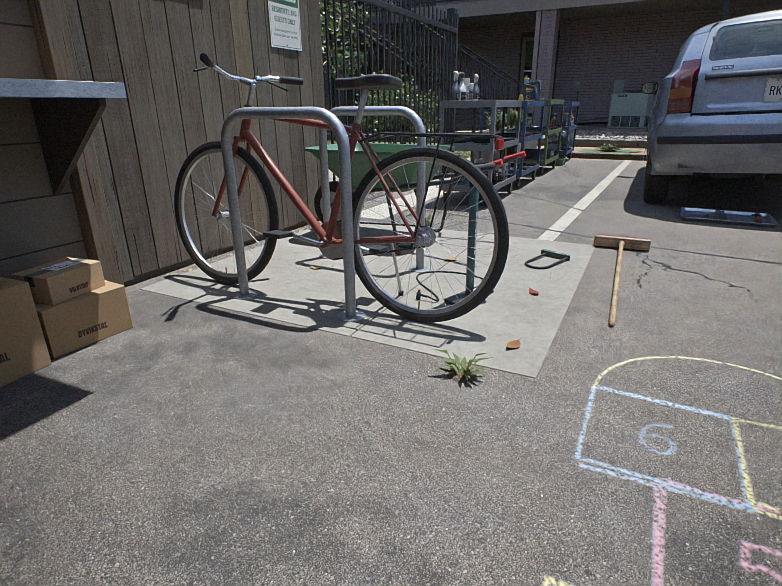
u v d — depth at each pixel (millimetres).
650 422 1351
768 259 2749
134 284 2448
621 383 1541
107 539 1000
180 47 2468
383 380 1570
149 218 2467
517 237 3237
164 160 2484
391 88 1839
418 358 1705
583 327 1931
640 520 1034
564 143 8105
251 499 1098
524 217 3829
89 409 1433
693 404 1431
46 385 1559
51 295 1698
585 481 1142
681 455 1224
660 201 4263
